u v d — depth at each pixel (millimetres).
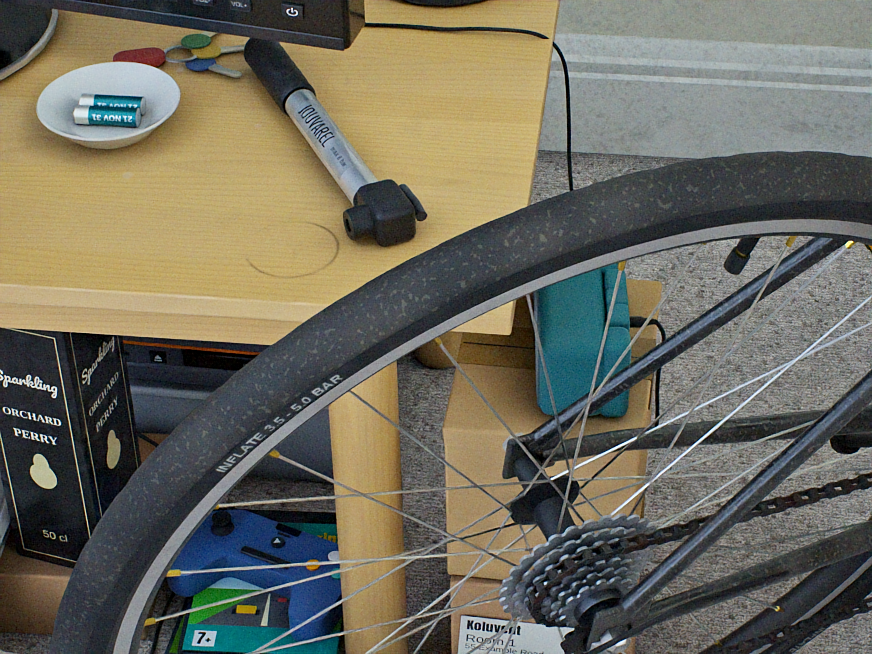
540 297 1477
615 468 1468
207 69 1589
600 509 1496
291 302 1362
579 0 2188
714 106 2230
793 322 2046
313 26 1500
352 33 1504
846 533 1376
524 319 1565
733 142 2257
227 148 1507
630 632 1262
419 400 1963
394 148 1503
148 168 1489
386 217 1389
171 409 1832
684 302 2074
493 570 1555
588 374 1439
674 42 2200
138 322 1455
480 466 1488
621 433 1392
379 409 1466
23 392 1575
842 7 2153
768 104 2220
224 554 1729
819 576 1535
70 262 1401
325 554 1727
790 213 1102
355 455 1491
